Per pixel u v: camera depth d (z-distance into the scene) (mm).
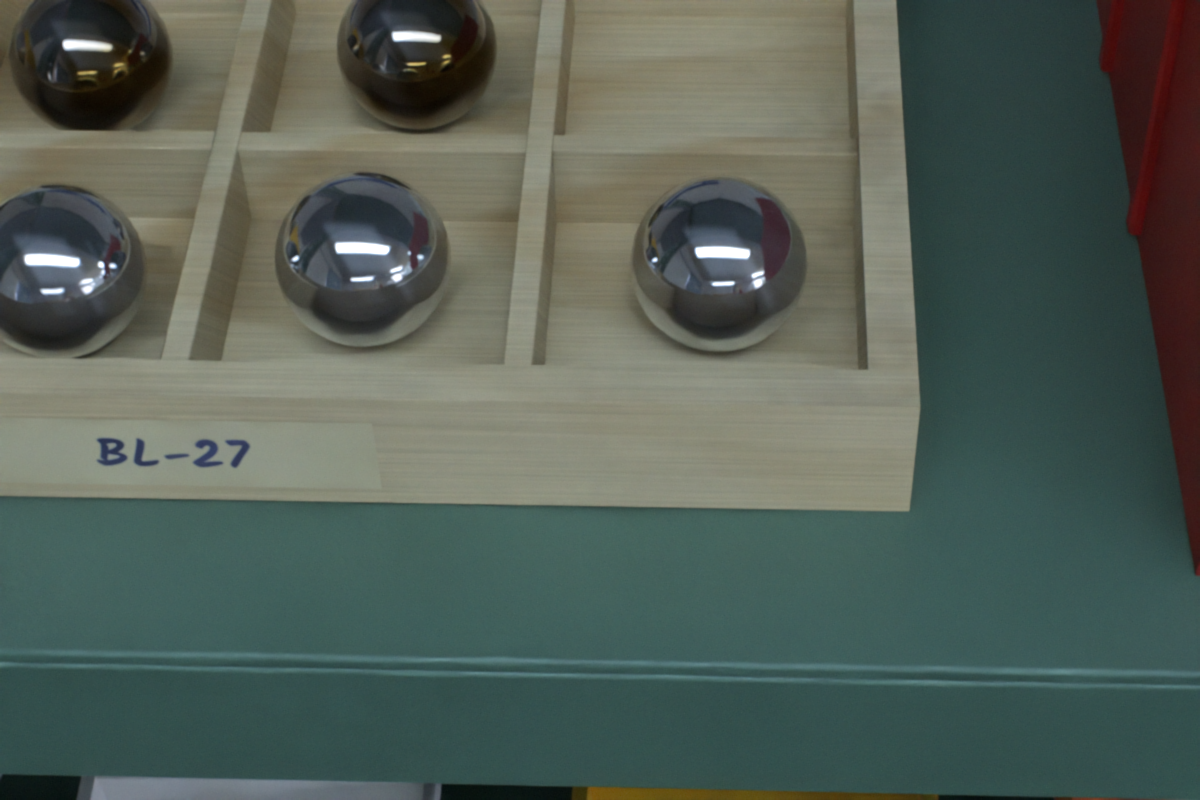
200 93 406
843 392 328
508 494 344
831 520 344
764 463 337
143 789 688
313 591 337
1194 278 337
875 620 331
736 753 342
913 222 386
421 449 338
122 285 351
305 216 348
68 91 381
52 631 334
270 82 398
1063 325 369
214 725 343
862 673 326
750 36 412
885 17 385
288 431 335
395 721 340
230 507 349
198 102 404
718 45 411
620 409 329
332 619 334
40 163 377
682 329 348
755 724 337
